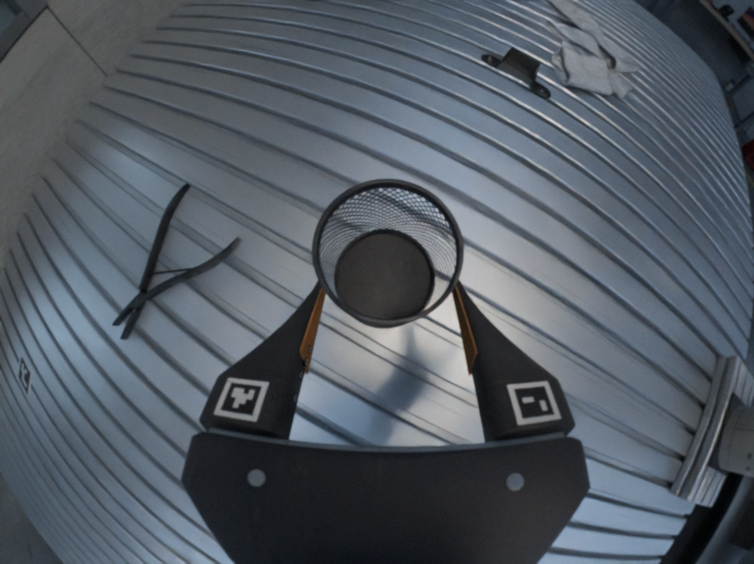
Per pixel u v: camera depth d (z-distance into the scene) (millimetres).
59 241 276
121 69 336
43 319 263
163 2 381
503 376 111
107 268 267
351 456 84
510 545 56
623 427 240
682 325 246
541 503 65
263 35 326
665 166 286
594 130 295
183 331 255
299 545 60
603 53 320
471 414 239
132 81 324
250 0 350
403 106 294
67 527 193
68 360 253
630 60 321
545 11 343
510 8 339
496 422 97
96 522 204
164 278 263
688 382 233
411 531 64
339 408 242
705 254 263
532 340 249
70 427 230
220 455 81
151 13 377
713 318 248
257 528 63
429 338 252
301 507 70
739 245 264
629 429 239
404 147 284
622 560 188
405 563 56
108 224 277
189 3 365
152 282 263
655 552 182
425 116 291
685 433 220
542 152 284
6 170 260
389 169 279
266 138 289
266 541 60
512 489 70
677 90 324
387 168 280
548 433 93
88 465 222
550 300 256
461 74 306
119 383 244
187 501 221
